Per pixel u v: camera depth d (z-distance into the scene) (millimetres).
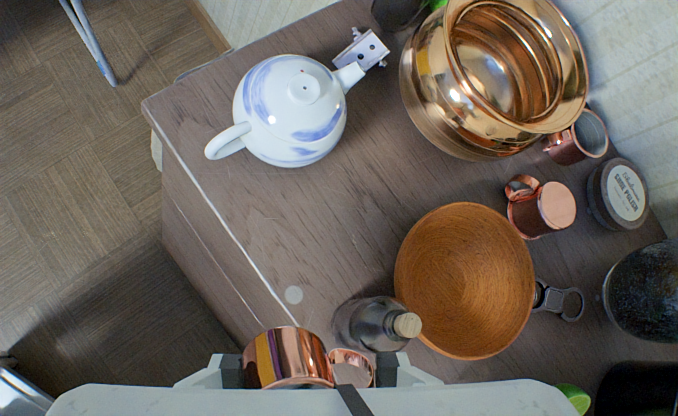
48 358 986
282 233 396
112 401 180
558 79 405
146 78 1181
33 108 1075
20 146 1049
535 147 500
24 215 1026
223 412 179
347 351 265
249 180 396
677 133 474
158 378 1058
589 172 520
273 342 245
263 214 394
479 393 192
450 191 455
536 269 470
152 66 1192
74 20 1128
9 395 821
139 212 1117
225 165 392
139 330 1066
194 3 1201
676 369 408
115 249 1083
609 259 506
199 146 388
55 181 1064
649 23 434
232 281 584
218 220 386
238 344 1000
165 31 1220
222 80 404
